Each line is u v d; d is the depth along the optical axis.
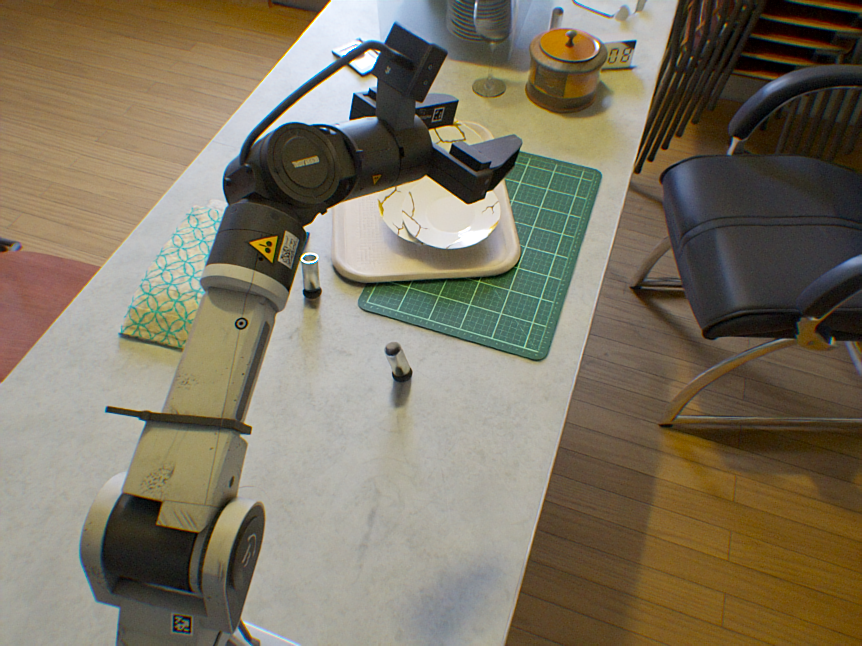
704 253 1.564
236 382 0.444
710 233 1.581
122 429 0.962
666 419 1.798
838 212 1.603
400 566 0.857
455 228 1.155
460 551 0.870
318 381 1.016
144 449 0.427
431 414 0.987
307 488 0.916
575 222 1.220
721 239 1.559
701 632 1.524
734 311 1.461
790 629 1.532
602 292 2.102
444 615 0.824
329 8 1.637
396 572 0.853
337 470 0.932
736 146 1.729
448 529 0.887
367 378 1.021
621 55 1.487
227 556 0.411
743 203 1.618
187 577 0.419
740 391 1.900
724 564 1.615
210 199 1.241
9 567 0.847
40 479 0.916
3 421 0.966
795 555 1.631
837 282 1.310
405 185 1.198
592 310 1.108
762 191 1.644
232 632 0.443
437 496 0.913
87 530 0.420
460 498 0.912
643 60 1.534
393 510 0.900
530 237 1.196
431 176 0.587
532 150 1.341
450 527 0.888
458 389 1.013
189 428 0.432
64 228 2.215
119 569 0.426
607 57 1.484
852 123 2.618
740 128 1.689
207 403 0.437
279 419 0.977
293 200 0.481
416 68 0.518
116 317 1.078
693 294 1.570
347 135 0.514
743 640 1.516
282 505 0.901
